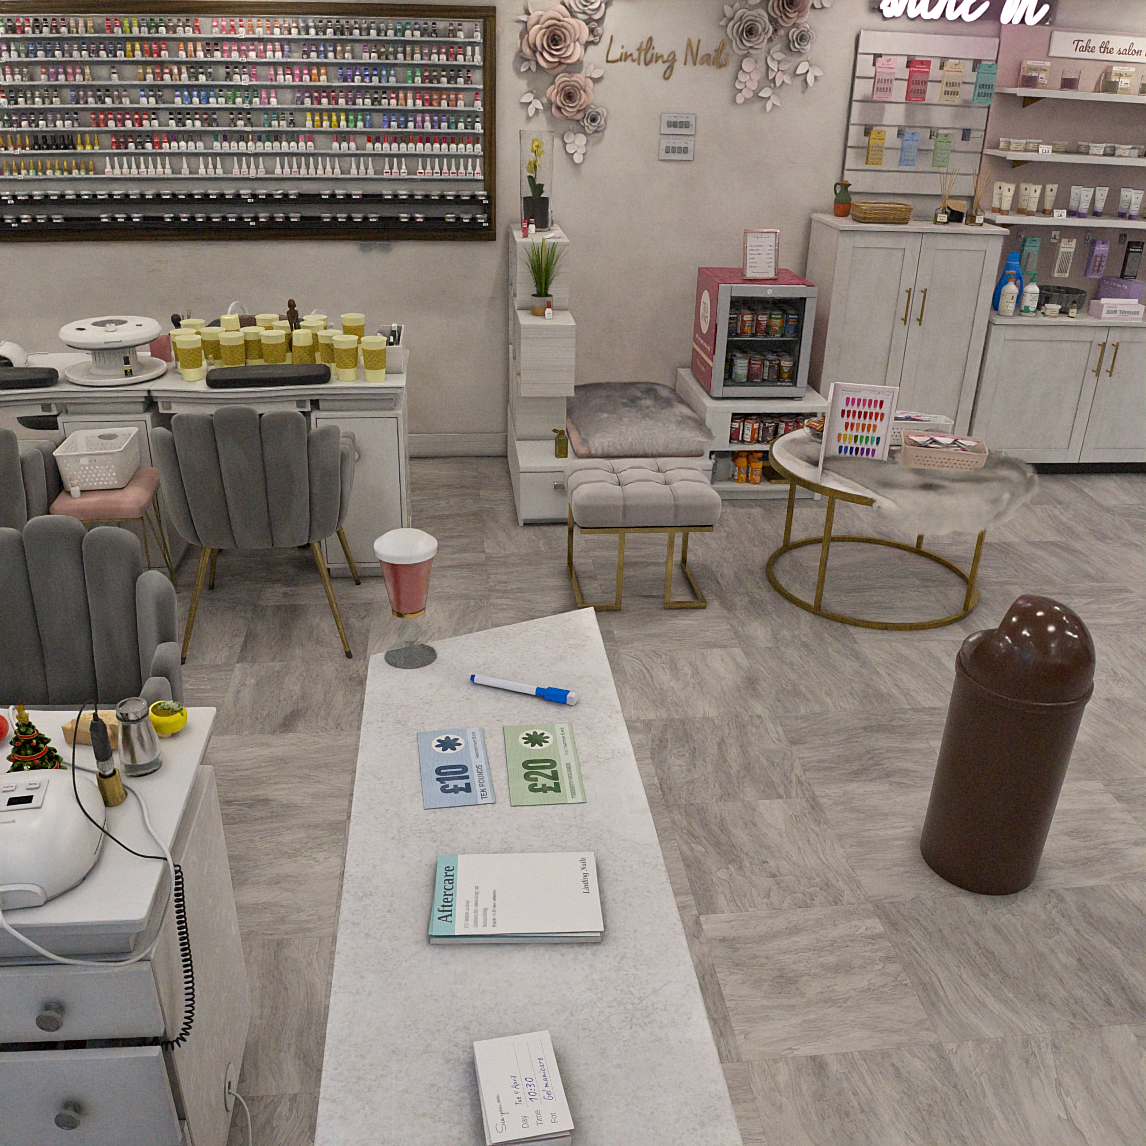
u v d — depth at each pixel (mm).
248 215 4618
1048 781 2397
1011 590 4083
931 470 3723
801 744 3103
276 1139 1901
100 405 3642
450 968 836
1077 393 5088
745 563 4242
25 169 4506
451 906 888
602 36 4548
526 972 835
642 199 4869
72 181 4550
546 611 3822
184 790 1607
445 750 1103
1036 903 2513
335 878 2537
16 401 3552
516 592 3953
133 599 2292
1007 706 2317
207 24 4347
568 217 4868
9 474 3163
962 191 4973
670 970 840
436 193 4669
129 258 4726
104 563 2274
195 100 4436
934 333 4887
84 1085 1461
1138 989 2269
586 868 935
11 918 1350
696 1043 776
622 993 818
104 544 2262
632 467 3888
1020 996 2250
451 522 4540
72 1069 1445
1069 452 5214
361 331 4002
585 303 5050
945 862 2567
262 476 3149
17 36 4238
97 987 1423
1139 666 3567
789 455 3867
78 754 1680
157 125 4468
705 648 3607
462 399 5187
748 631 3725
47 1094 1461
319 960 2299
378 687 1213
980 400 5039
